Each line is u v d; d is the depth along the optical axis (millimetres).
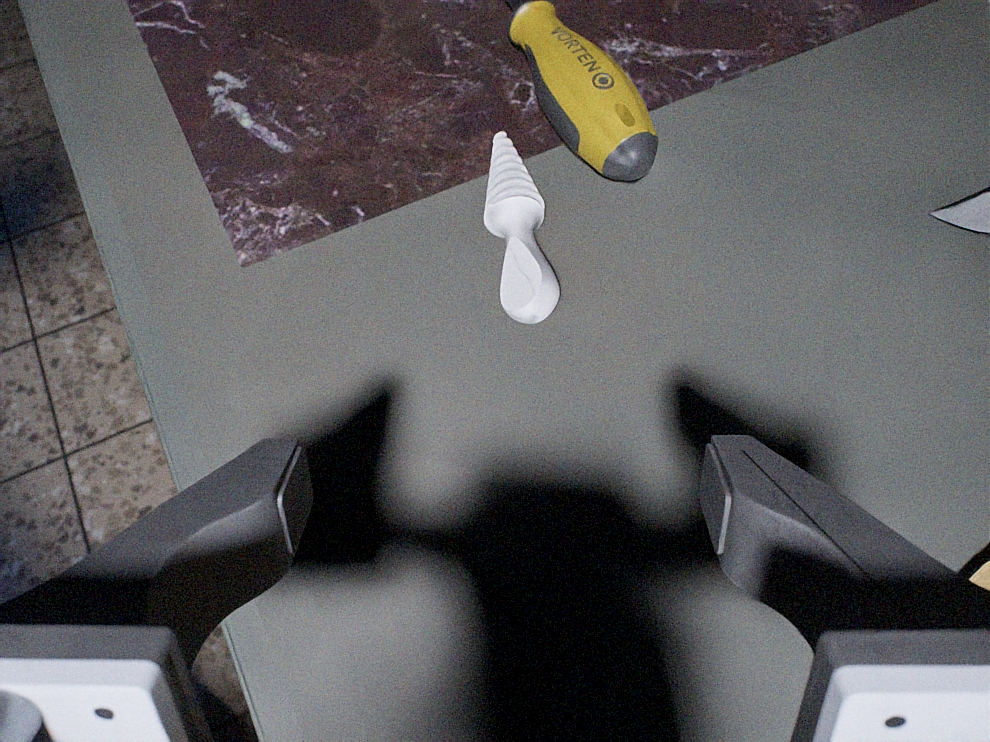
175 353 309
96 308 1386
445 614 258
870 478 280
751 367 303
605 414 294
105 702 101
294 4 409
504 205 315
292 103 373
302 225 336
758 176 351
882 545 132
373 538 271
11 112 1633
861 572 126
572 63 332
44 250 1451
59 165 1556
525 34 357
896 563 128
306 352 309
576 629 256
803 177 350
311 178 349
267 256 329
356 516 275
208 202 347
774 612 257
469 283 324
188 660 143
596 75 327
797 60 388
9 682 100
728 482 152
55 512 1200
